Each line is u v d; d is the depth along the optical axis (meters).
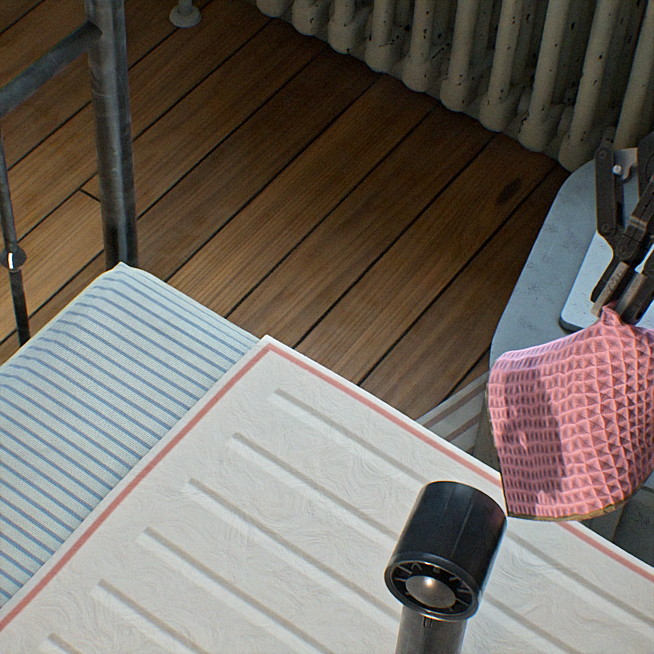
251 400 1.368
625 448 1.090
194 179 2.295
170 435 1.343
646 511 1.708
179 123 2.363
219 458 1.331
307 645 1.231
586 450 1.084
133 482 1.314
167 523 1.291
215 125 2.363
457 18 2.091
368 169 2.320
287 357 1.398
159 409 1.366
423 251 2.228
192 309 1.444
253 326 2.136
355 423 1.358
